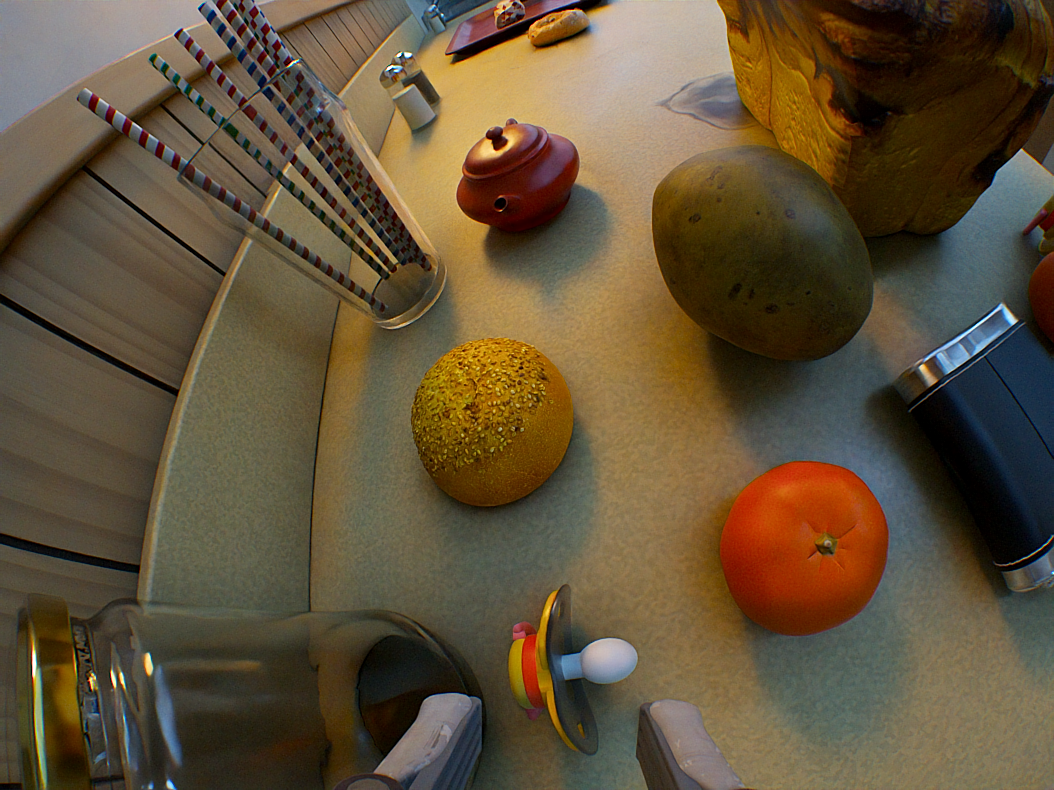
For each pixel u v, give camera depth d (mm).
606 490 143
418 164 343
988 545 68
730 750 87
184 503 129
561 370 173
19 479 73
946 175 89
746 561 88
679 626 112
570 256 201
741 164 92
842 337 90
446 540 161
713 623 108
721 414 136
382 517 179
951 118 68
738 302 103
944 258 113
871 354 118
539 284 201
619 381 159
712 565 117
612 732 104
